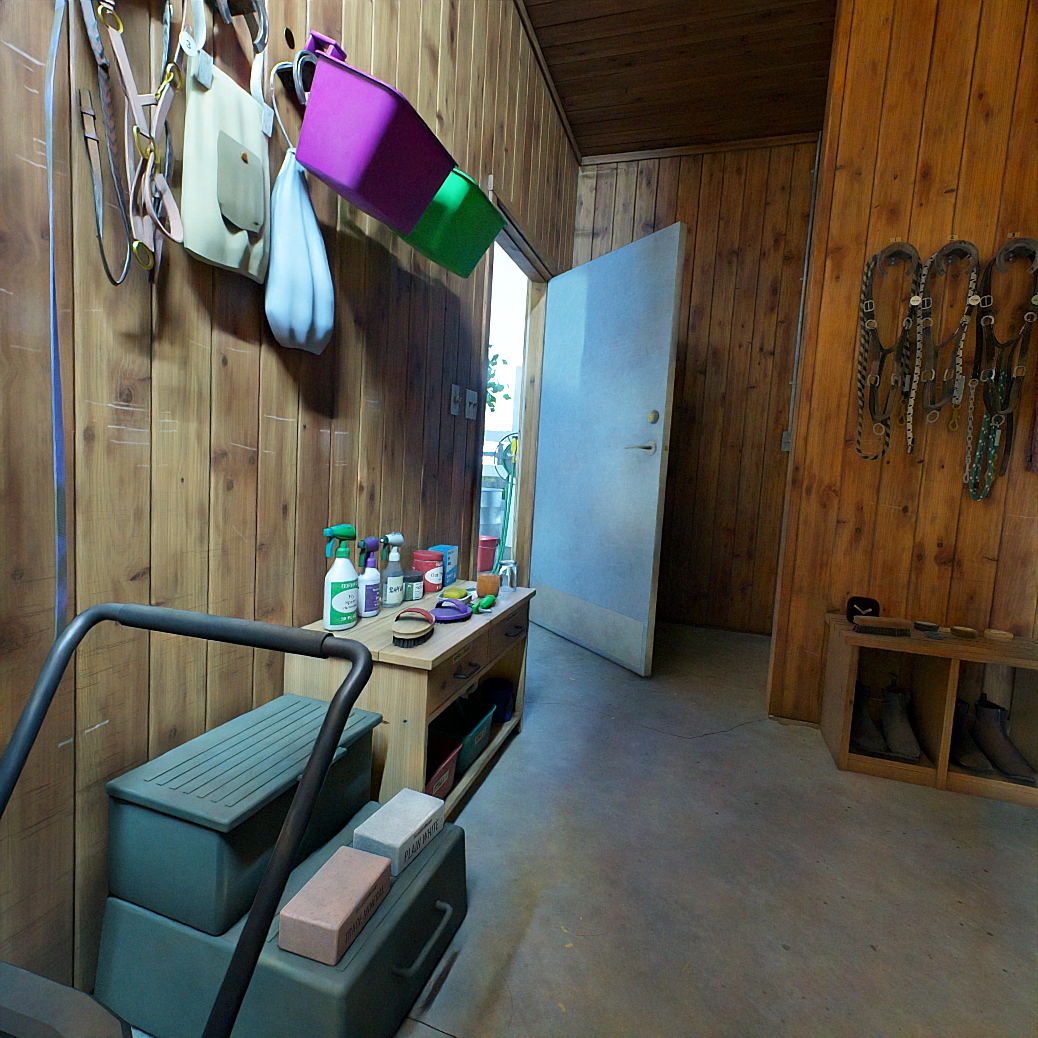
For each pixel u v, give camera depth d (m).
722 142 3.501
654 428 2.649
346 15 1.448
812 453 2.247
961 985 1.149
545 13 2.601
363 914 0.935
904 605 2.186
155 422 1.036
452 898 1.164
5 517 0.828
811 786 1.847
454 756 1.548
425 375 1.997
